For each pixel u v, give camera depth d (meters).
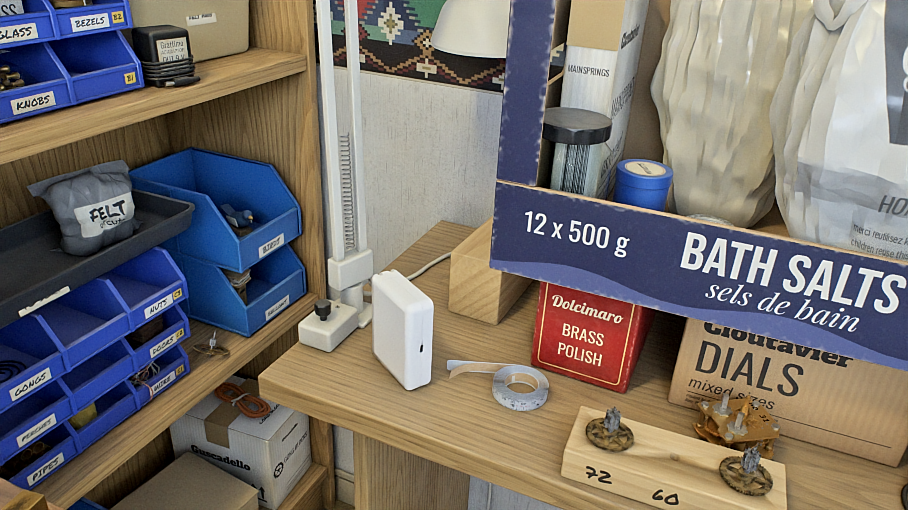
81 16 0.683
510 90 0.551
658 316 0.801
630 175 0.654
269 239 1.033
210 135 1.117
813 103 0.508
